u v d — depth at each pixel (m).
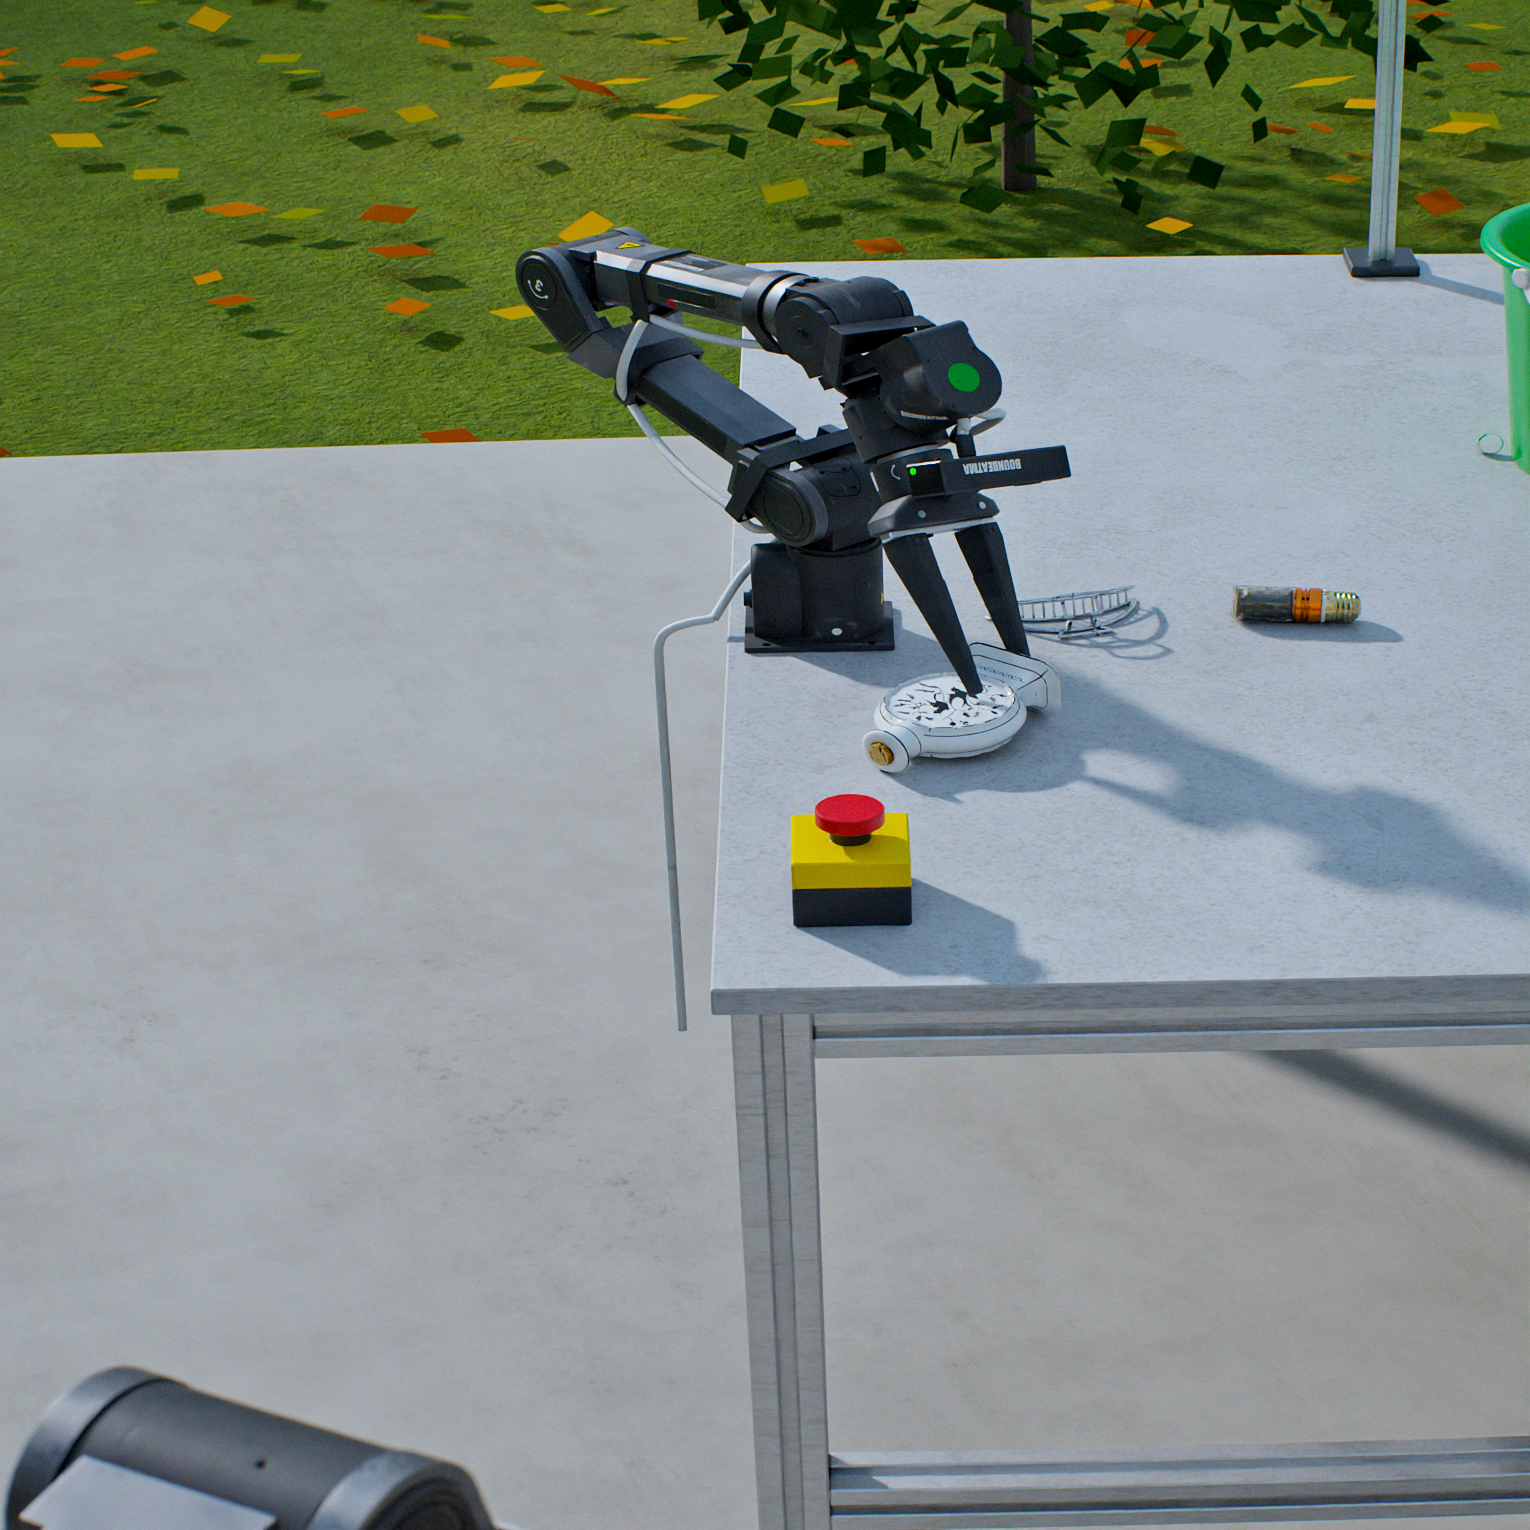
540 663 4.031
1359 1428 2.737
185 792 3.767
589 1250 2.988
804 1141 2.190
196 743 3.871
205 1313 2.916
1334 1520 2.635
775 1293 2.277
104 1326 2.901
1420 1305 2.881
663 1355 2.851
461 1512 0.777
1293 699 2.441
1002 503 2.764
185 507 4.476
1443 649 2.508
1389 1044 2.143
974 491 2.387
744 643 2.533
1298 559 2.655
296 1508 0.749
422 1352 2.862
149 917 3.524
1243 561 2.654
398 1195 3.069
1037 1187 3.056
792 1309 2.285
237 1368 2.846
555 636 4.095
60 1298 2.938
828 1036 2.147
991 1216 3.018
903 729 2.349
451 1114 3.185
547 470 4.551
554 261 2.563
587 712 3.915
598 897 3.539
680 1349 2.858
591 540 4.343
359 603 4.194
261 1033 3.319
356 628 4.130
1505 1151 3.083
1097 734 2.401
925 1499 2.372
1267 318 3.132
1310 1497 2.384
